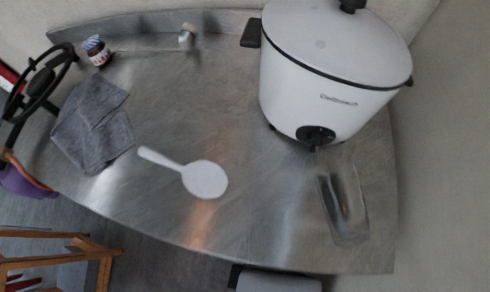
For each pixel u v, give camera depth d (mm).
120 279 880
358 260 273
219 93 408
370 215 303
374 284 366
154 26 489
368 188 323
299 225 302
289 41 195
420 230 284
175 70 441
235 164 345
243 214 311
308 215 308
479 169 179
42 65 518
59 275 650
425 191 298
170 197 321
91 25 476
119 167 342
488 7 140
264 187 328
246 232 299
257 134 368
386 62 181
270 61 233
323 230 297
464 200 198
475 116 194
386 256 271
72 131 373
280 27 204
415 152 350
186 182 328
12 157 290
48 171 335
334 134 287
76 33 506
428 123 315
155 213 309
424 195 298
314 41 188
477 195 175
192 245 289
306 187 327
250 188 328
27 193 797
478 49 176
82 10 434
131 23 478
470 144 202
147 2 428
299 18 200
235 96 404
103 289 740
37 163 343
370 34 184
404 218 343
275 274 561
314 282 538
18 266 317
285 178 334
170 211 311
